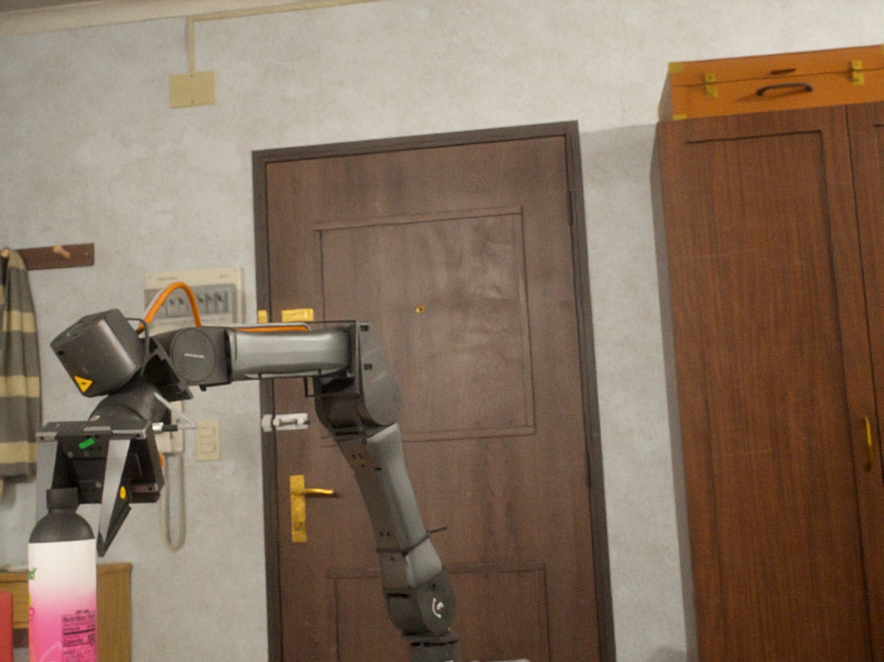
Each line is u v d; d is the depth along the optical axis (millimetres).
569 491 3296
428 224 3451
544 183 3414
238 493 3436
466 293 3409
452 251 3430
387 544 1367
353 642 3333
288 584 3381
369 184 3492
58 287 3598
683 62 2921
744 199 2788
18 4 3625
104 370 1079
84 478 1038
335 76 3550
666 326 3042
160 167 3597
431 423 3377
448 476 3351
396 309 3433
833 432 2694
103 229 3600
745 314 2755
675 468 3096
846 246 2732
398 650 3312
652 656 3209
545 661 3243
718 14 3400
